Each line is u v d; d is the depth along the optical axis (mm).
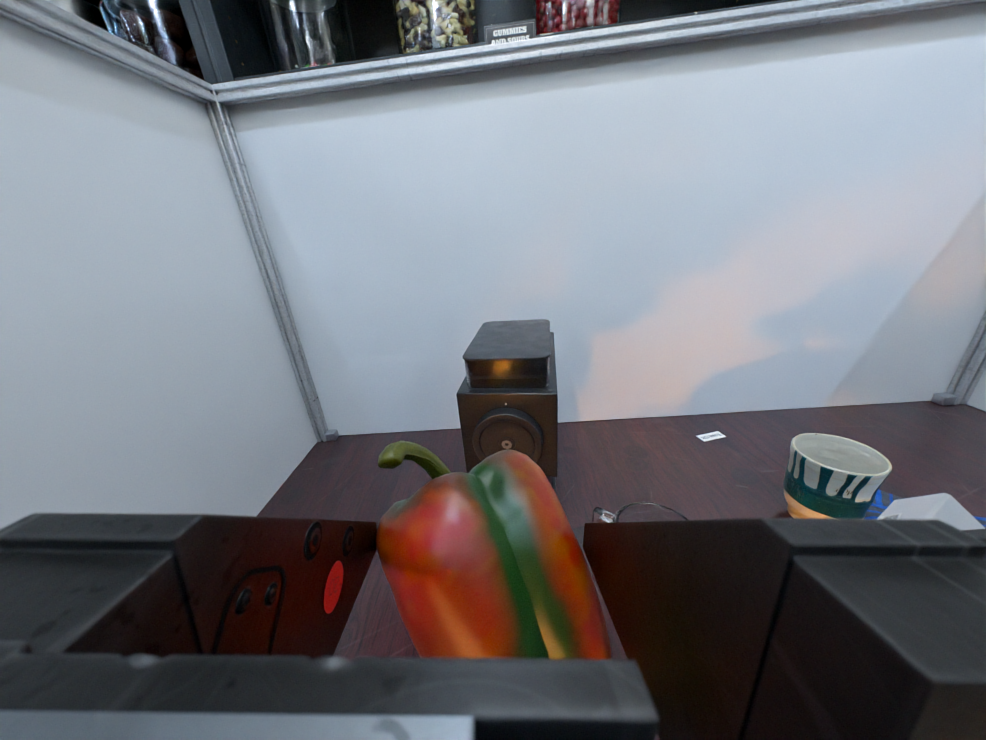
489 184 516
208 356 452
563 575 110
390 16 859
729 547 54
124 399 348
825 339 589
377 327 613
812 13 412
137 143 379
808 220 518
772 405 643
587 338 606
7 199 274
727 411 652
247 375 518
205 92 453
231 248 505
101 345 331
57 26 299
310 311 607
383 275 576
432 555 106
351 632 350
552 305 585
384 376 652
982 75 444
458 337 615
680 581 67
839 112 465
